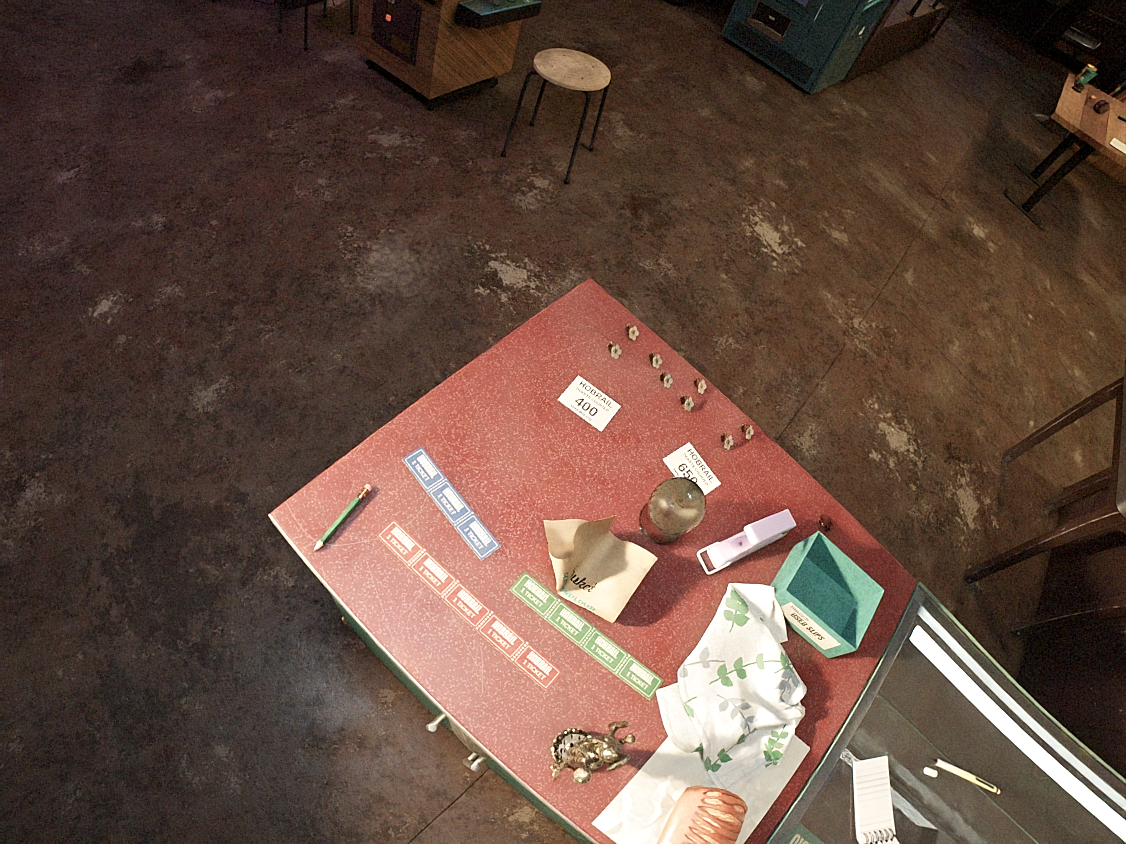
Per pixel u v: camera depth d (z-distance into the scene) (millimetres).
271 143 2242
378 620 620
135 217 1912
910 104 4210
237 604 1407
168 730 1192
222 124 2249
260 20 2736
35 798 1058
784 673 656
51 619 1229
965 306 2842
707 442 830
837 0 2983
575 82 2115
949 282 2908
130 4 2608
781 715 643
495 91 2725
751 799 597
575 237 2321
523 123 2631
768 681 656
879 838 585
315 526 653
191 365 1696
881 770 634
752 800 597
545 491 741
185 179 2053
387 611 627
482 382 796
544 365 831
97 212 1882
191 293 1817
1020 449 2246
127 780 1110
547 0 3436
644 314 2204
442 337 1958
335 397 1767
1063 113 3212
